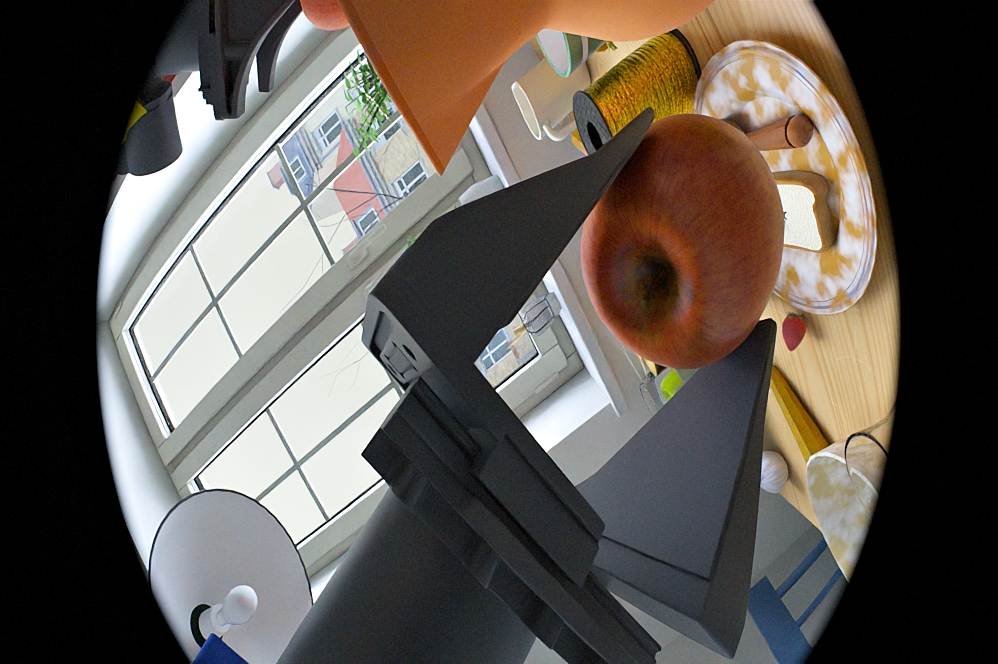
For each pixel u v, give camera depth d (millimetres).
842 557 282
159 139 260
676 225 89
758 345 106
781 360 378
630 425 796
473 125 822
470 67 165
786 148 224
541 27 175
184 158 937
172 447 1126
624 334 114
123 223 890
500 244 69
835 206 219
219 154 1041
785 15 191
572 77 506
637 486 118
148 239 1047
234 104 234
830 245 233
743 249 85
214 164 1041
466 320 64
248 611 452
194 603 474
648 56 305
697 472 101
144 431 1133
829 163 208
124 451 1014
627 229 100
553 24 178
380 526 91
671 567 92
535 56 725
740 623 83
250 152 1011
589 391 912
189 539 482
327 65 978
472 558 69
